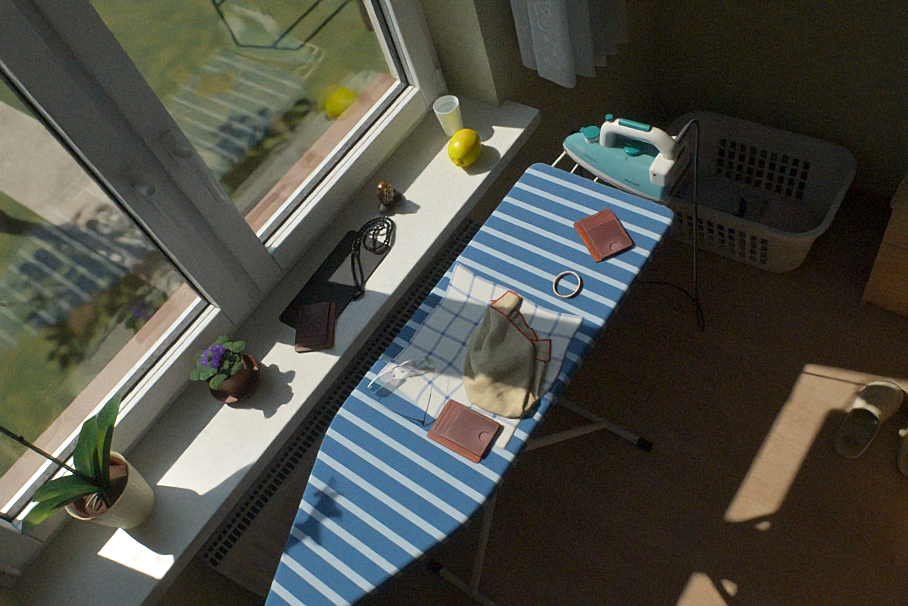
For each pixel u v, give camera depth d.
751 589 1.970
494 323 1.497
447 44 1.830
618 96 2.425
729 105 2.536
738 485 2.118
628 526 2.125
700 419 2.244
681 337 2.401
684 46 2.456
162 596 1.598
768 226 2.229
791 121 2.436
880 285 2.180
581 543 2.128
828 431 2.142
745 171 2.581
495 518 2.221
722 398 2.263
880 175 2.394
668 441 2.230
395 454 1.419
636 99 2.545
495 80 1.841
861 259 2.407
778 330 2.340
